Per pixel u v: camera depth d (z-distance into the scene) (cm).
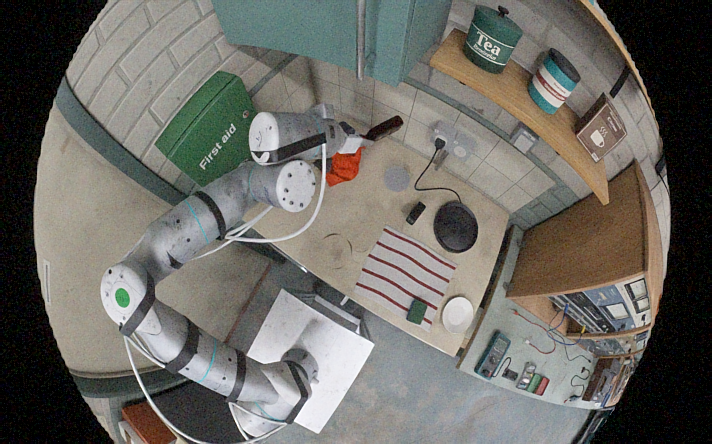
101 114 19.7
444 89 56.0
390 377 136.4
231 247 106.9
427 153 84.1
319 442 118.0
